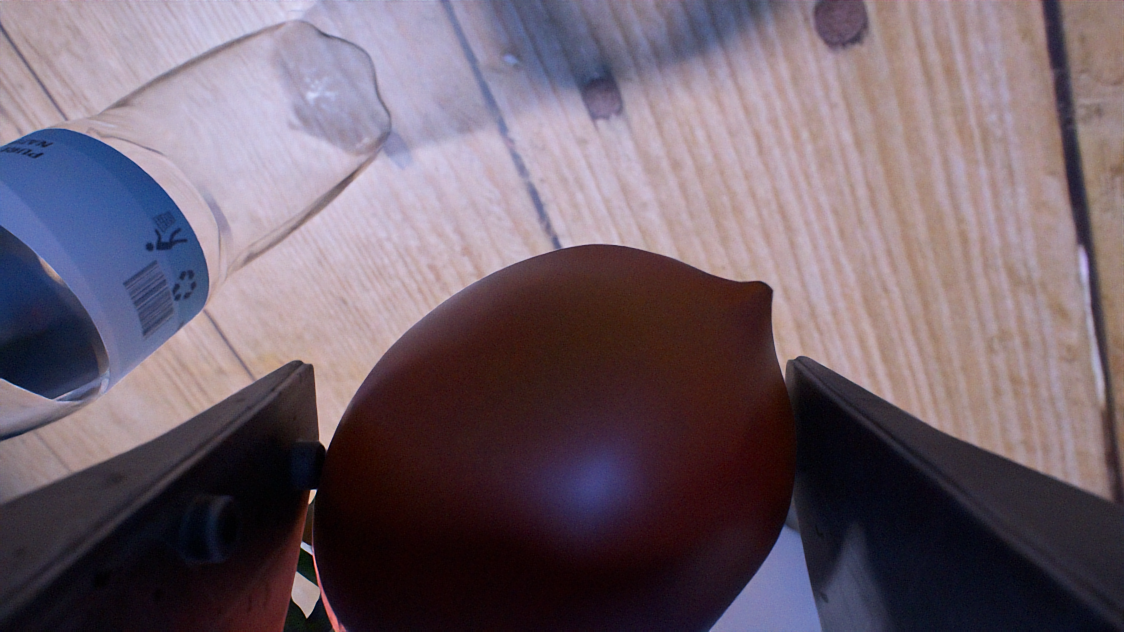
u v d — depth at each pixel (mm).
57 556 53
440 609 78
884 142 229
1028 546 55
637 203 271
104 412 498
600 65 247
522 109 266
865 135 230
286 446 91
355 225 325
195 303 204
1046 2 196
